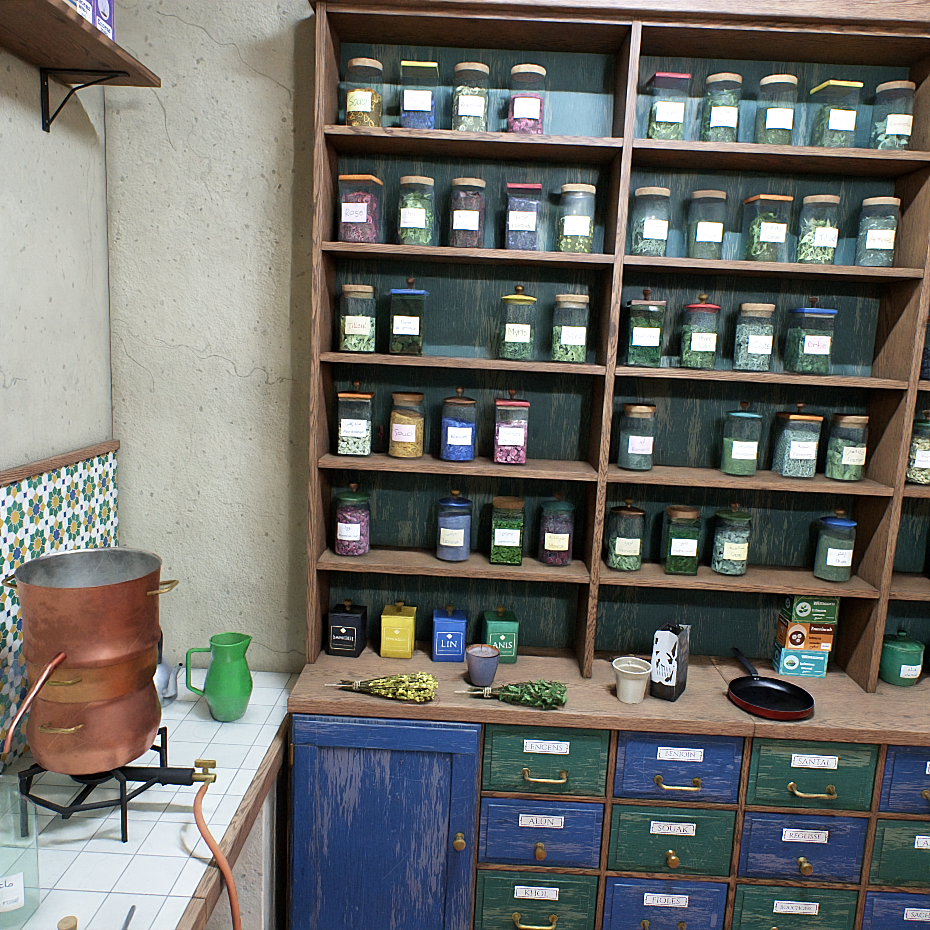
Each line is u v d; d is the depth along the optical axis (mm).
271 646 2227
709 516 2135
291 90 1990
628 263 1849
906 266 1916
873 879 1891
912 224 1899
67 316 1882
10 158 1628
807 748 1837
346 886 1899
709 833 1876
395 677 1847
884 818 1870
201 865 1430
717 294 2041
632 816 1873
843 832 1869
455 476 2131
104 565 1619
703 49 1892
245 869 1896
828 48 1848
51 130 1774
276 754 1814
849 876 1887
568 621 2190
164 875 1399
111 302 2083
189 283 2071
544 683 1836
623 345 2067
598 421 1966
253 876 1898
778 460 2016
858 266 1840
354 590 2188
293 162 2018
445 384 2092
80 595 1386
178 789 1658
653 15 1758
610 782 1863
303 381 2106
